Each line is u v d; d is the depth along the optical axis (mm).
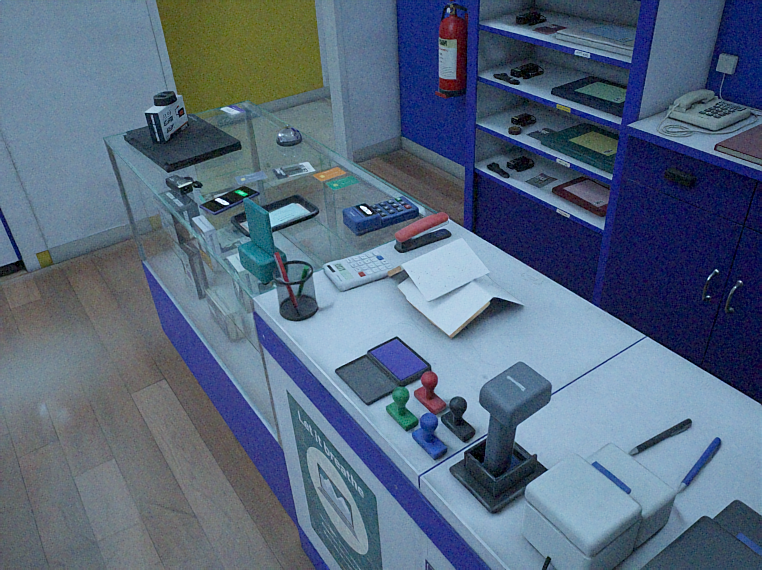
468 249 1368
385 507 1204
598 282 2730
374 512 1266
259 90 4859
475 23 2775
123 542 2001
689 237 2238
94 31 2980
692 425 1072
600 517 817
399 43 3925
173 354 2718
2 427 2426
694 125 2228
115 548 1986
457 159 3868
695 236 2217
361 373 1211
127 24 3045
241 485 2153
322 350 1275
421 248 1562
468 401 1143
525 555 899
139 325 2893
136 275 3229
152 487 2166
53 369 2680
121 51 3083
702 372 1171
